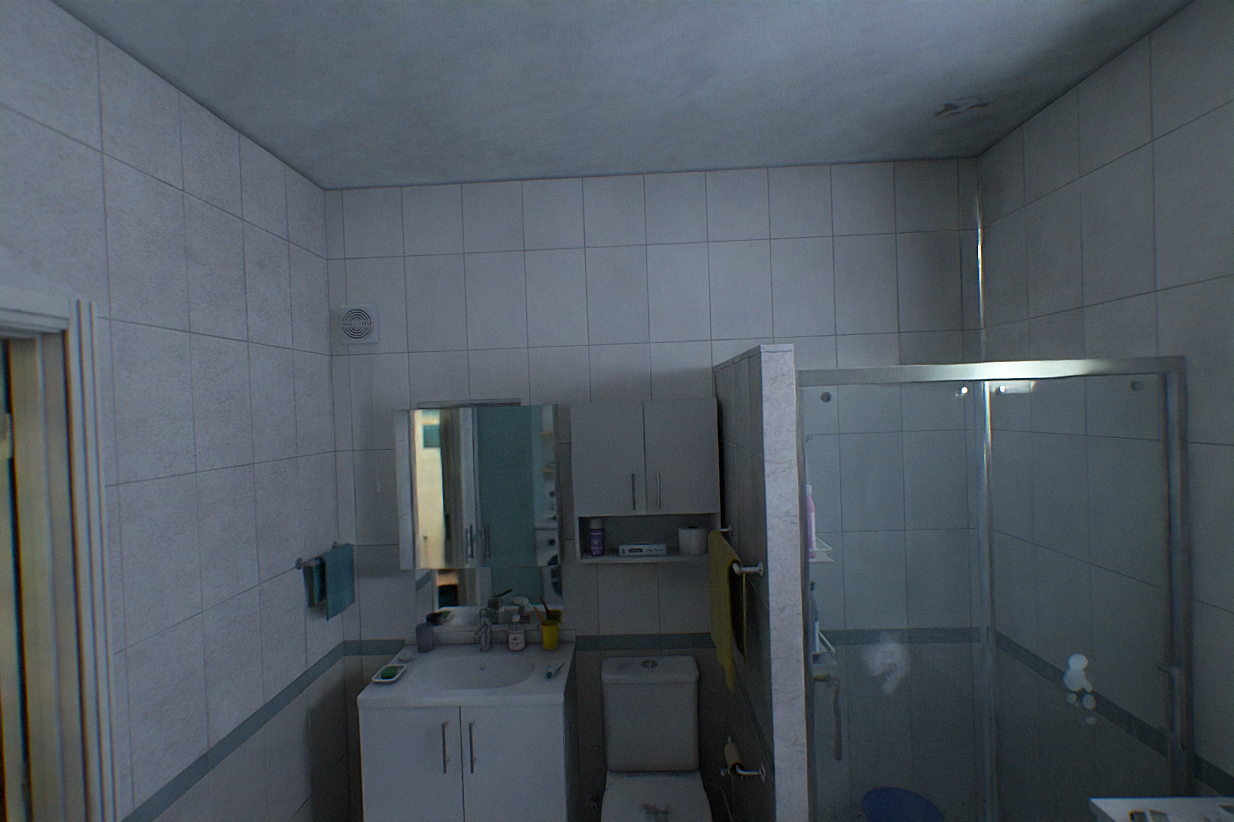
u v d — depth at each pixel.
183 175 1.662
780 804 1.521
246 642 1.857
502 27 1.439
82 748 1.301
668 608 2.409
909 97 1.849
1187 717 1.501
